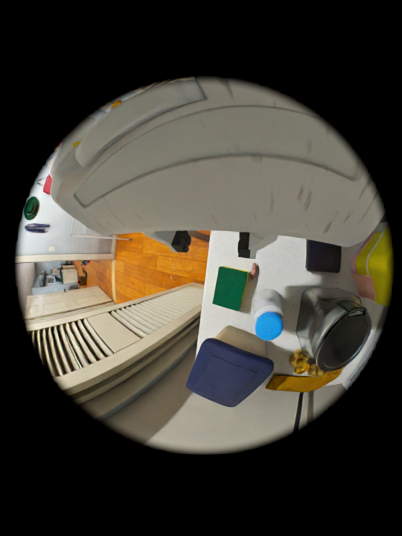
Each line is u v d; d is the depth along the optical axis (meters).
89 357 0.210
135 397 0.213
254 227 0.053
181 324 0.519
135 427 0.106
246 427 0.145
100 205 0.057
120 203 0.054
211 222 0.058
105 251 1.843
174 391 0.288
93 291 2.188
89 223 0.078
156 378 0.310
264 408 0.207
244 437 0.107
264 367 0.146
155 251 1.571
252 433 0.116
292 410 0.159
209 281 0.290
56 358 0.117
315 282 0.196
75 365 0.150
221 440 0.106
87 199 0.055
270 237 0.068
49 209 0.737
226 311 0.277
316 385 0.158
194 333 0.599
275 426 0.119
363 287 0.112
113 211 0.062
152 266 1.605
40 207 0.572
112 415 0.112
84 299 1.769
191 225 0.063
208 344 0.183
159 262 1.549
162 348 0.408
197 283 1.317
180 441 0.096
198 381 0.197
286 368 0.214
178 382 0.332
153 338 0.391
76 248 1.326
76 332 0.274
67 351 0.178
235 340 0.211
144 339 0.373
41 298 0.989
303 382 0.179
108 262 2.178
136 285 1.778
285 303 0.224
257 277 0.247
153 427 0.128
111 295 2.201
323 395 0.153
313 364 0.171
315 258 0.181
